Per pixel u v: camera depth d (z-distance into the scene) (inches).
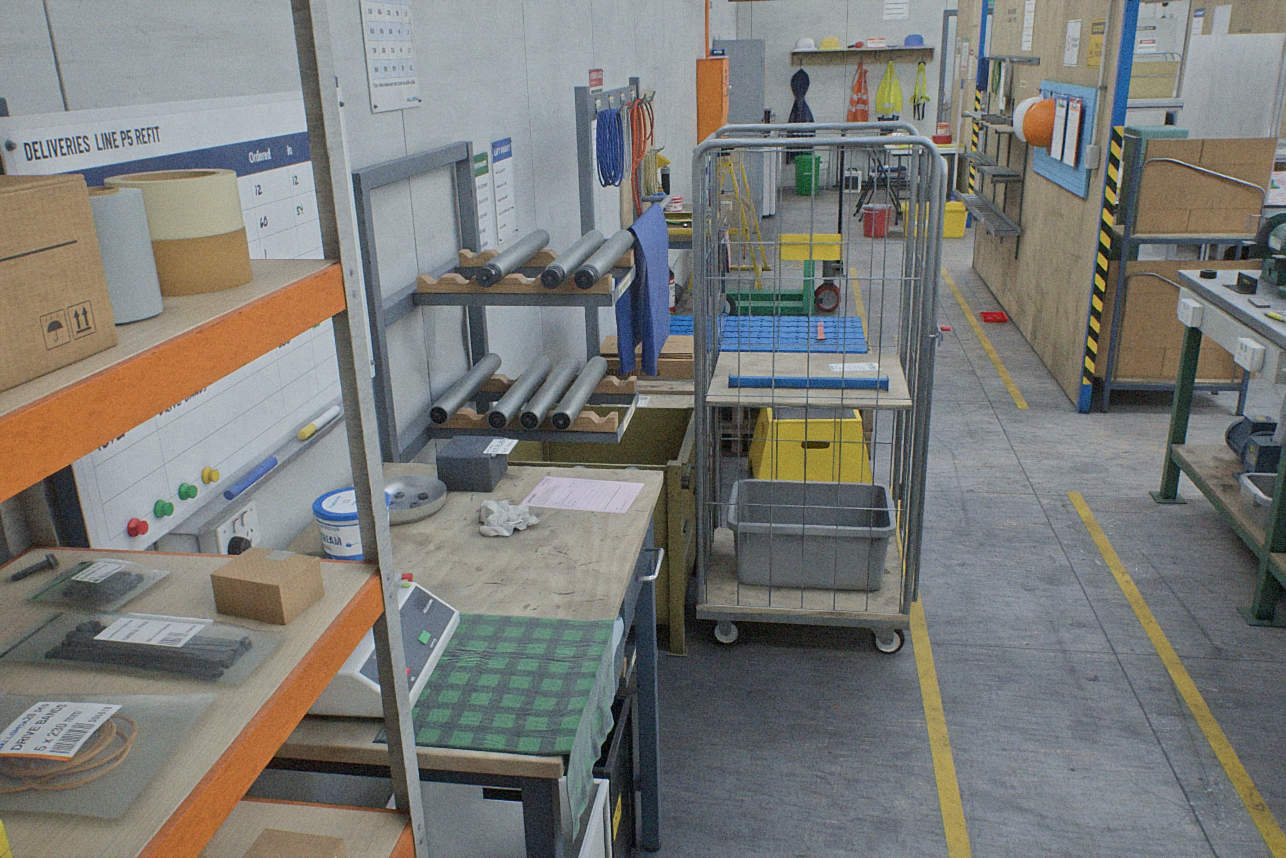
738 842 96.29
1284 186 242.60
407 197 96.68
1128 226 190.87
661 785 104.06
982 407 208.38
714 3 392.98
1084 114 201.52
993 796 101.13
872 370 124.83
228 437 63.47
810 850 95.06
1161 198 190.69
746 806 100.82
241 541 65.03
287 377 70.54
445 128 106.30
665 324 157.50
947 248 369.49
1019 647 125.77
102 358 28.52
